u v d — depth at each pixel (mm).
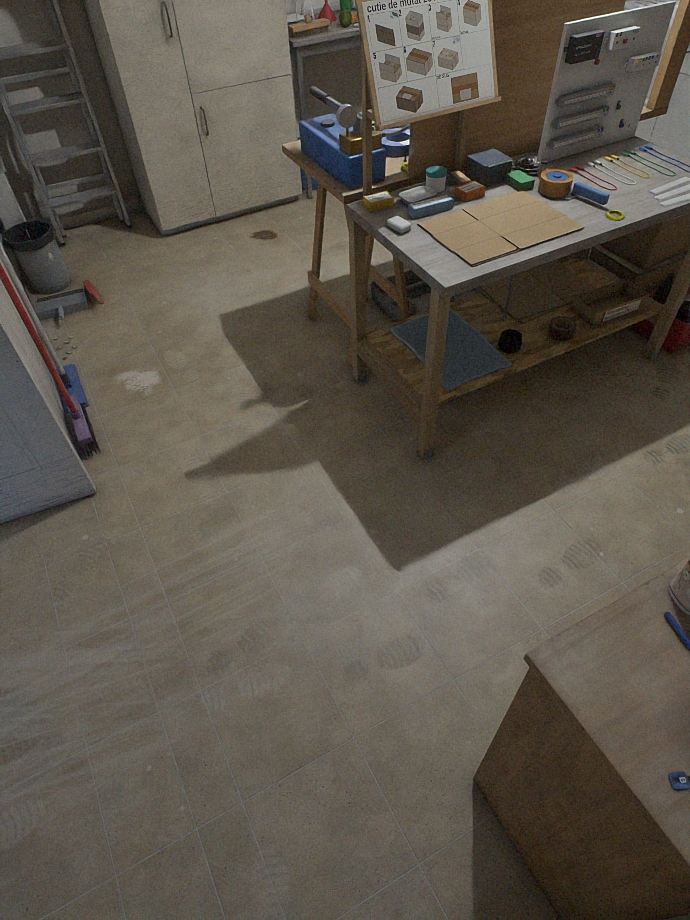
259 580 1980
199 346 2820
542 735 1063
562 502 2151
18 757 1639
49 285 3118
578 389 2540
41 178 3285
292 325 2905
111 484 2275
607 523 2084
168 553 2061
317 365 2700
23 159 3274
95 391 2632
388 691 1725
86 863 1472
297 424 2455
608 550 2012
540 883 1394
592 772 945
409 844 1477
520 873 1430
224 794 1563
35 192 3407
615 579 1940
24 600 1959
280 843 1487
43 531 2140
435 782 1565
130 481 2282
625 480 2207
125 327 2938
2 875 1461
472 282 1735
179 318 2974
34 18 2911
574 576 1952
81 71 3137
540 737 1074
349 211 2051
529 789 1224
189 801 1555
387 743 1632
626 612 1027
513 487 2203
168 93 2993
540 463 2275
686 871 800
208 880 1441
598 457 2285
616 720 911
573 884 1206
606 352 2695
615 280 2664
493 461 2289
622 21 1973
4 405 1838
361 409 2502
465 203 2026
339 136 2012
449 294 1723
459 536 2069
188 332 2895
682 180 2073
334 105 2071
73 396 2465
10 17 2867
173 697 1734
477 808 1523
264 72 3139
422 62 1758
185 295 3107
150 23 2770
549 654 982
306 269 3235
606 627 1010
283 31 3054
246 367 2707
